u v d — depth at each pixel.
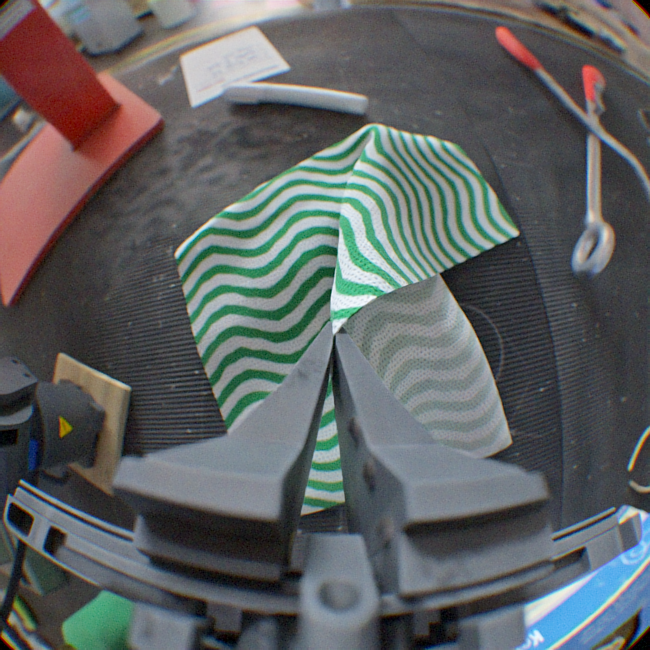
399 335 0.151
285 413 0.069
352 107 0.212
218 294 0.193
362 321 0.142
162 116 0.249
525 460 0.164
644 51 0.250
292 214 0.196
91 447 0.171
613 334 0.170
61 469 0.191
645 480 0.139
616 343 0.169
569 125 0.208
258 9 1.484
